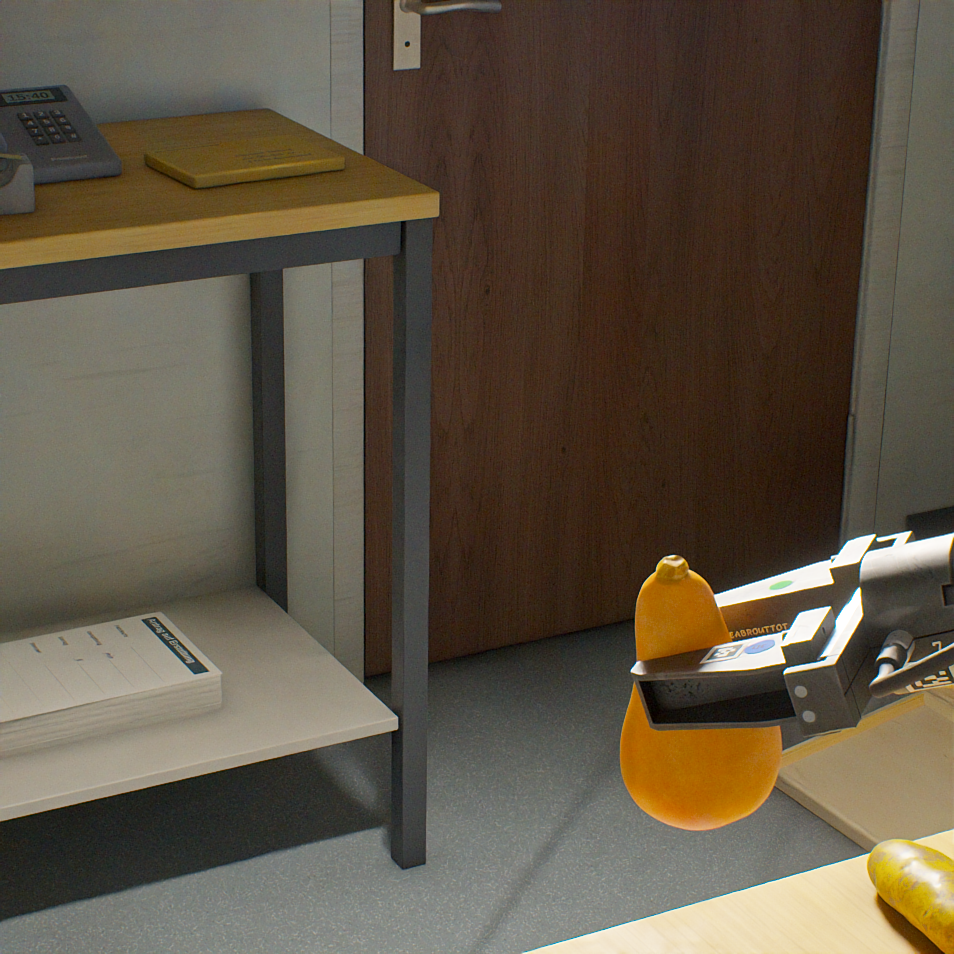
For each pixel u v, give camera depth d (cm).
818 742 322.9
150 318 307.2
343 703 291.0
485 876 294.3
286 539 322.2
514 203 330.4
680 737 91.5
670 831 305.8
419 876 294.0
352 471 330.6
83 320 302.7
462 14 316.3
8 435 303.0
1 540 307.6
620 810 310.8
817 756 322.5
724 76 340.5
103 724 281.3
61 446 307.2
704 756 91.5
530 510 350.0
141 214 251.6
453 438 338.8
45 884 290.6
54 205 254.6
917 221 365.6
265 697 292.2
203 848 299.6
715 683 89.8
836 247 361.5
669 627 89.9
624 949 120.7
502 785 316.7
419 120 318.6
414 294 267.6
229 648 305.5
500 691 343.7
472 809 310.3
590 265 340.3
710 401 359.7
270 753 280.3
